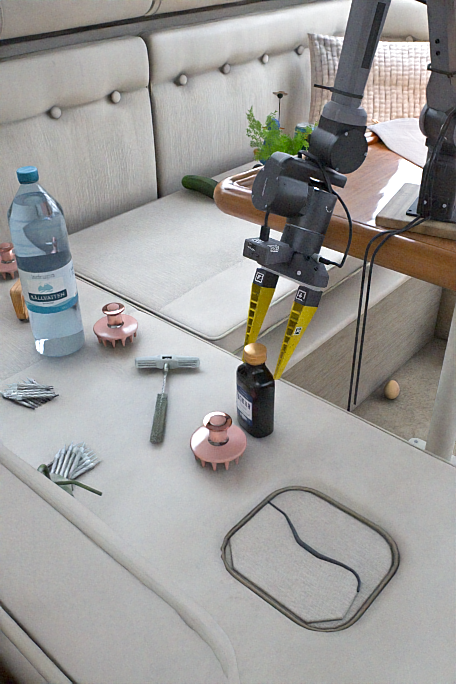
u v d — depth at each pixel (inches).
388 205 38.00
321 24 79.47
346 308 58.47
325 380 58.21
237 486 34.17
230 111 73.11
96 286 53.21
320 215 32.88
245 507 33.31
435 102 34.42
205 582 29.40
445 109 33.95
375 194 41.11
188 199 67.41
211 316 48.42
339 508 33.89
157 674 10.22
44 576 11.64
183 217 63.48
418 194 39.36
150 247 58.05
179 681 10.30
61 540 12.30
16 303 46.68
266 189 31.80
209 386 41.05
